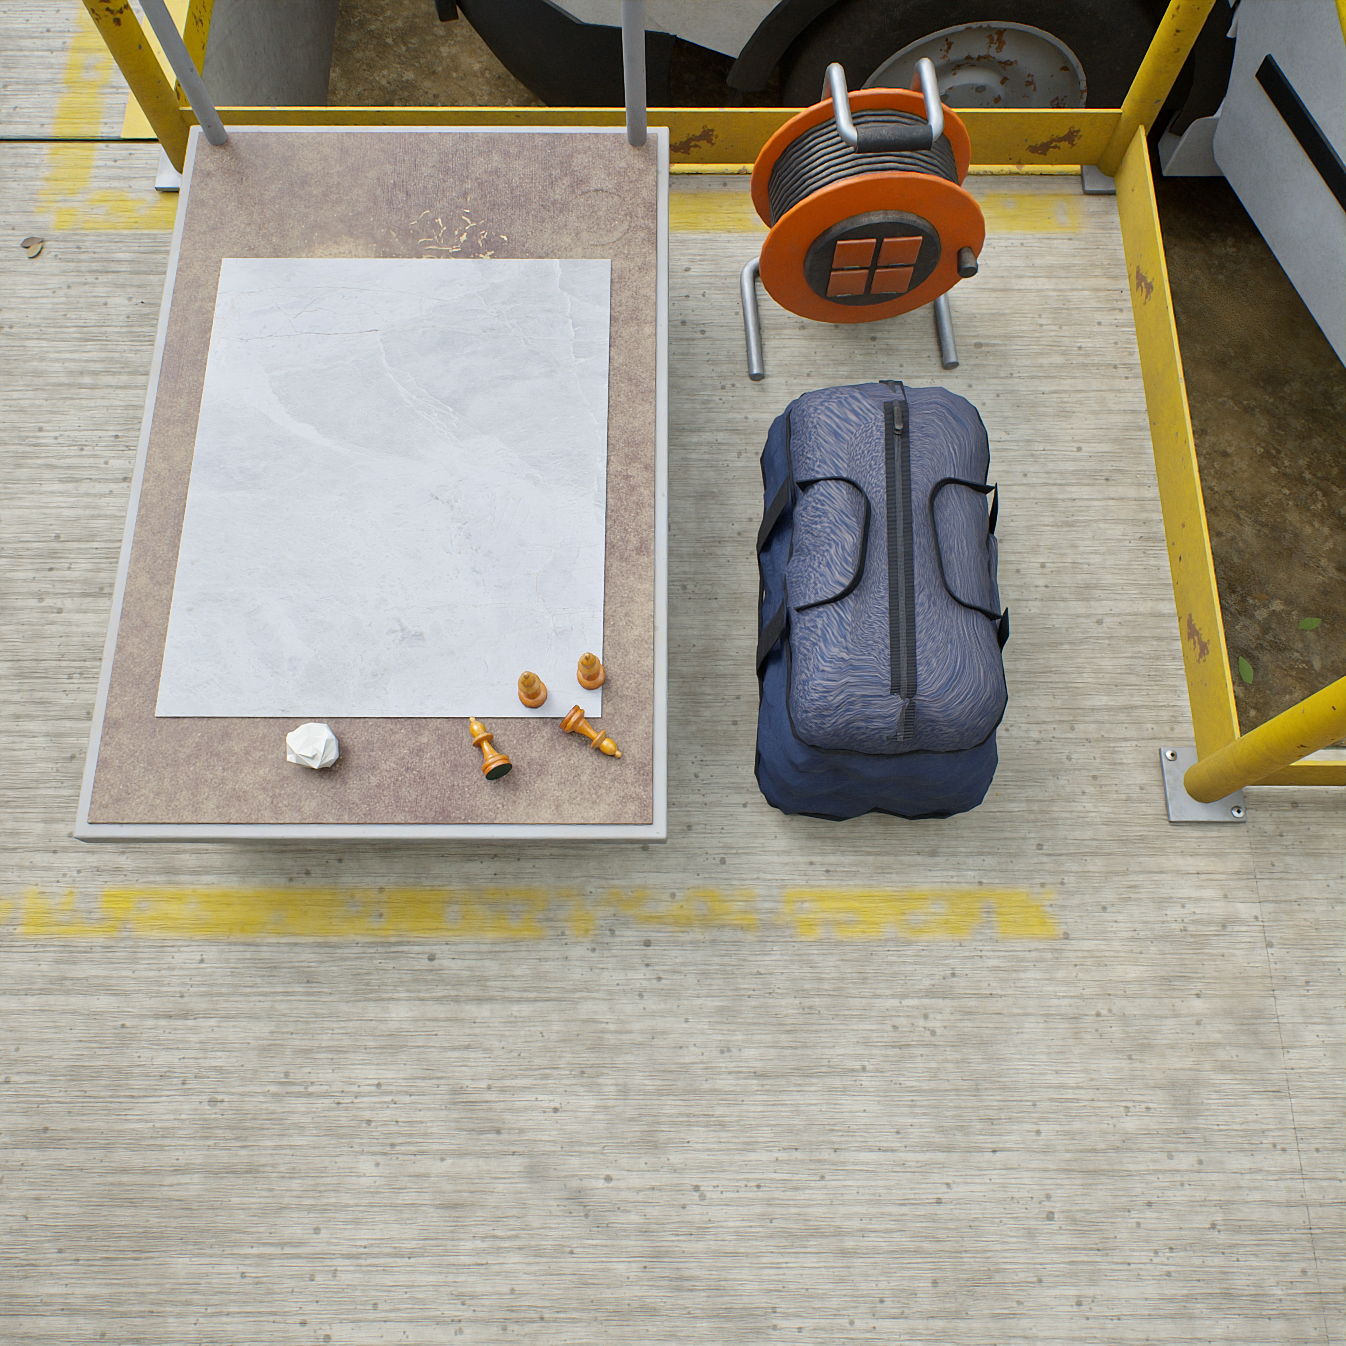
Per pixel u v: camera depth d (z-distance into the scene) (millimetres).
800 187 1364
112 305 1613
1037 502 1520
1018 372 1582
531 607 1262
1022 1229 1247
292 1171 1264
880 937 1344
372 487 1308
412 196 1437
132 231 1652
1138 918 1351
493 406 1341
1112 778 1404
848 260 1396
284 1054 1302
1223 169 2010
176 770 1207
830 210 1337
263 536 1288
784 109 1583
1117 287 1626
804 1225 1248
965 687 1177
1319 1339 1215
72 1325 1217
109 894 1358
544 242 1416
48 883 1361
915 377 1579
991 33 1946
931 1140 1275
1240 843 1379
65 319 1606
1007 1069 1299
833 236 1361
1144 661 1451
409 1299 1225
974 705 1181
